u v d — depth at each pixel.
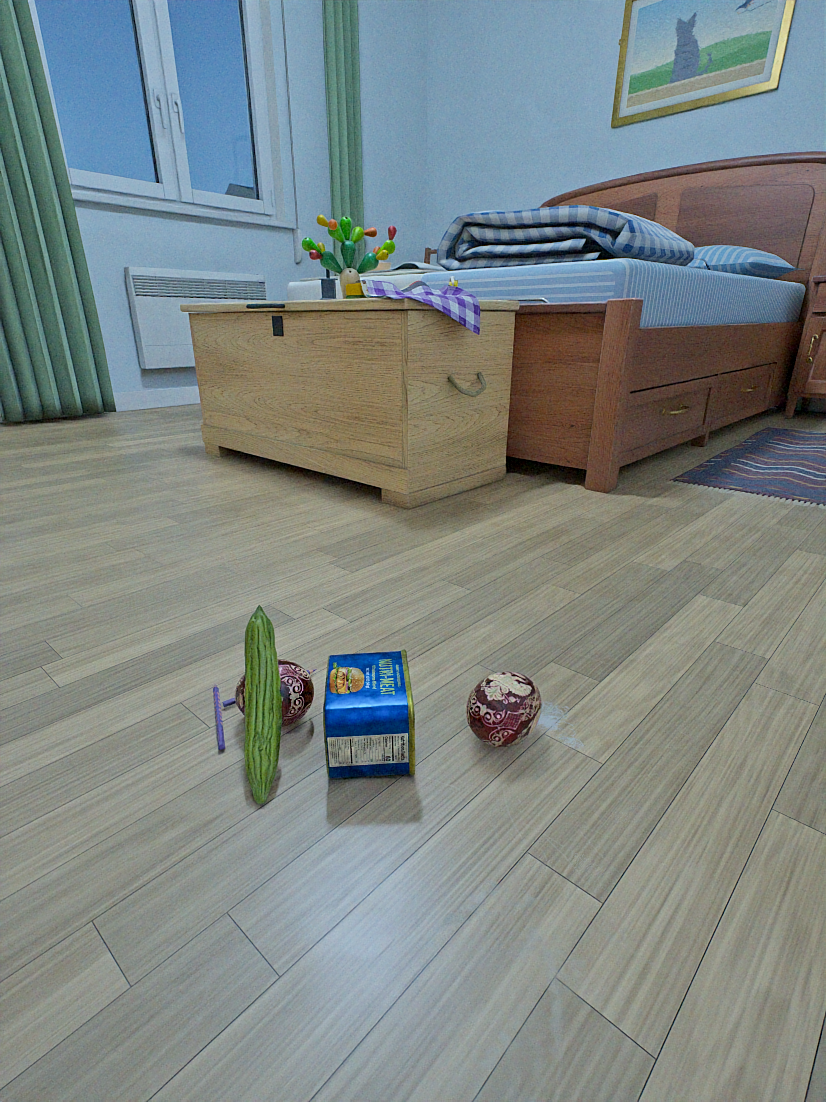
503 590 0.994
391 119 3.675
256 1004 0.396
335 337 1.425
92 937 0.440
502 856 0.503
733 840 0.519
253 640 0.606
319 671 0.766
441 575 1.053
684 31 2.824
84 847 0.513
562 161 3.365
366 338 1.355
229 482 1.658
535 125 3.414
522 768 0.600
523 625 0.880
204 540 1.222
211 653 0.808
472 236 1.805
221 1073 0.361
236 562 1.111
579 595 0.976
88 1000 0.400
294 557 1.134
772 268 2.498
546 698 0.711
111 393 2.713
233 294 3.123
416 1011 0.392
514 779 0.586
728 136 2.822
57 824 0.537
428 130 3.891
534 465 1.847
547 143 3.395
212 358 1.828
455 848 0.510
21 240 2.361
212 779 0.587
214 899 0.467
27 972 0.417
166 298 2.878
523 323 1.587
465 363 1.433
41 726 0.665
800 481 1.635
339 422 1.502
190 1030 0.383
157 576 1.051
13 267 2.361
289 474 1.744
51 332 2.512
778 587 1.004
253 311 1.648
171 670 0.769
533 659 0.792
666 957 0.425
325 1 3.021
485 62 3.514
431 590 0.994
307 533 1.261
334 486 1.618
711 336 1.852
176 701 0.707
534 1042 0.376
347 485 1.627
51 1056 0.371
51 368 2.547
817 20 2.520
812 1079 0.360
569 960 0.423
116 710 0.691
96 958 0.426
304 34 3.143
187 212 2.898
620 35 3.012
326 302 1.384
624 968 0.418
